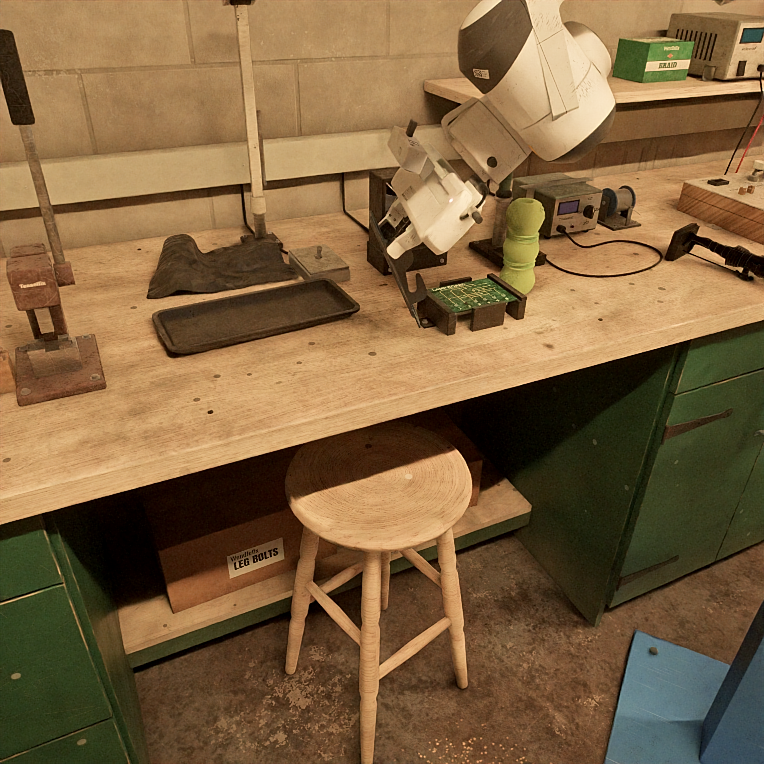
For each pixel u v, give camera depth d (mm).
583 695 1519
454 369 975
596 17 1582
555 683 1542
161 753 1393
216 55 1272
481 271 1274
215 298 1156
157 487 1544
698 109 1810
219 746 1407
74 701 990
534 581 1791
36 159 822
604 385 1432
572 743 1426
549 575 1805
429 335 1059
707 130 1863
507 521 1792
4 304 1122
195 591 1487
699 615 1708
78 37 1165
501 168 775
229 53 1280
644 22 1646
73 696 984
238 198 1429
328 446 1269
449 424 1837
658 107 1754
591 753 1409
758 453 1544
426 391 935
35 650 909
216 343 990
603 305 1161
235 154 1341
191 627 1471
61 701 978
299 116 1397
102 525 1689
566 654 1606
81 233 1328
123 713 1095
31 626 886
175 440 824
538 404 1672
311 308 1124
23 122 798
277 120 1382
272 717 1462
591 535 1593
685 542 1607
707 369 1275
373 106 1456
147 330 1056
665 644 1620
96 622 1028
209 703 1486
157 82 1252
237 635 1634
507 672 1563
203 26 1239
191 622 1474
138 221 1363
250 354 1000
